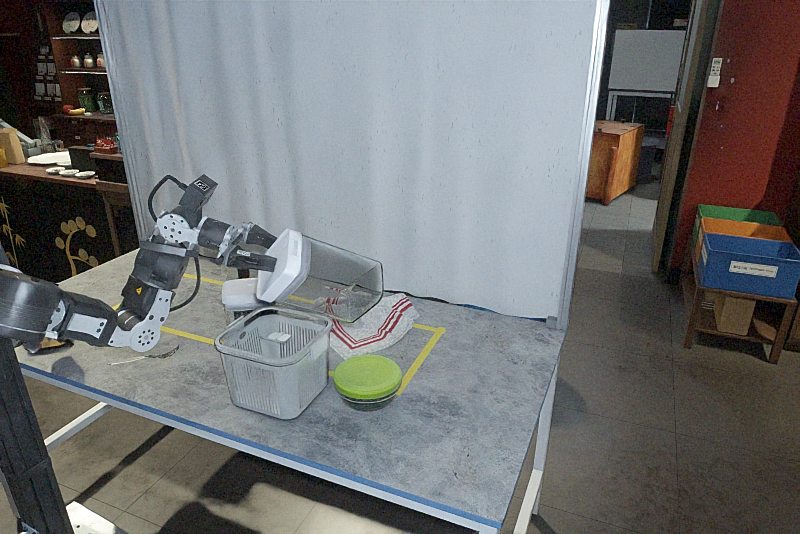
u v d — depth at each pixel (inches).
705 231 117.43
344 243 75.31
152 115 79.90
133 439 90.67
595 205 208.69
